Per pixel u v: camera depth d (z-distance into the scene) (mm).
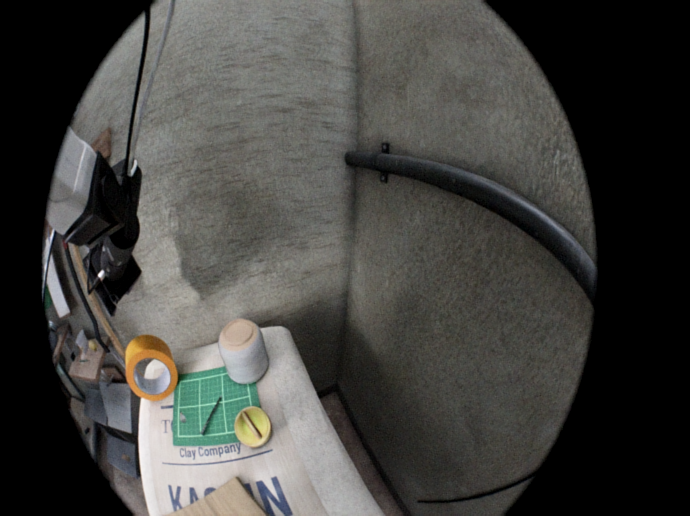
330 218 484
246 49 205
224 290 438
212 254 385
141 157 202
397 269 380
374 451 604
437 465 242
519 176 96
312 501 118
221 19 126
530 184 81
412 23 119
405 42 162
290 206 424
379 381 516
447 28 72
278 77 270
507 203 109
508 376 126
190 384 228
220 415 200
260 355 254
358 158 369
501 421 114
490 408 147
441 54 119
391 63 219
